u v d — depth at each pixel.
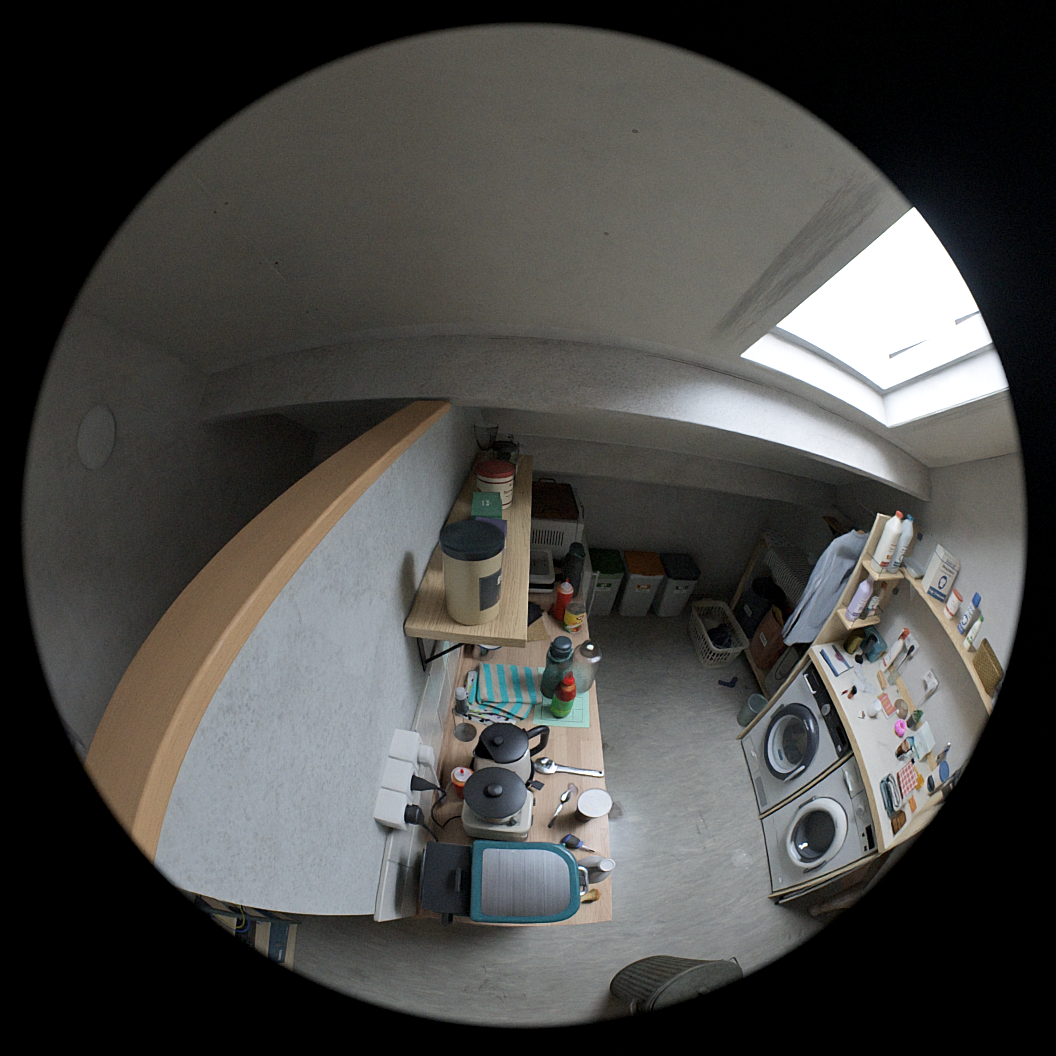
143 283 0.201
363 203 0.314
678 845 1.105
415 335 0.789
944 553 0.605
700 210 0.296
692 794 1.390
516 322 0.719
